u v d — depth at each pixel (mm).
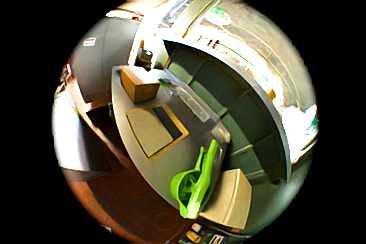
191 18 293
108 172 379
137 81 229
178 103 492
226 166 813
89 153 194
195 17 267
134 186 500
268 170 367
